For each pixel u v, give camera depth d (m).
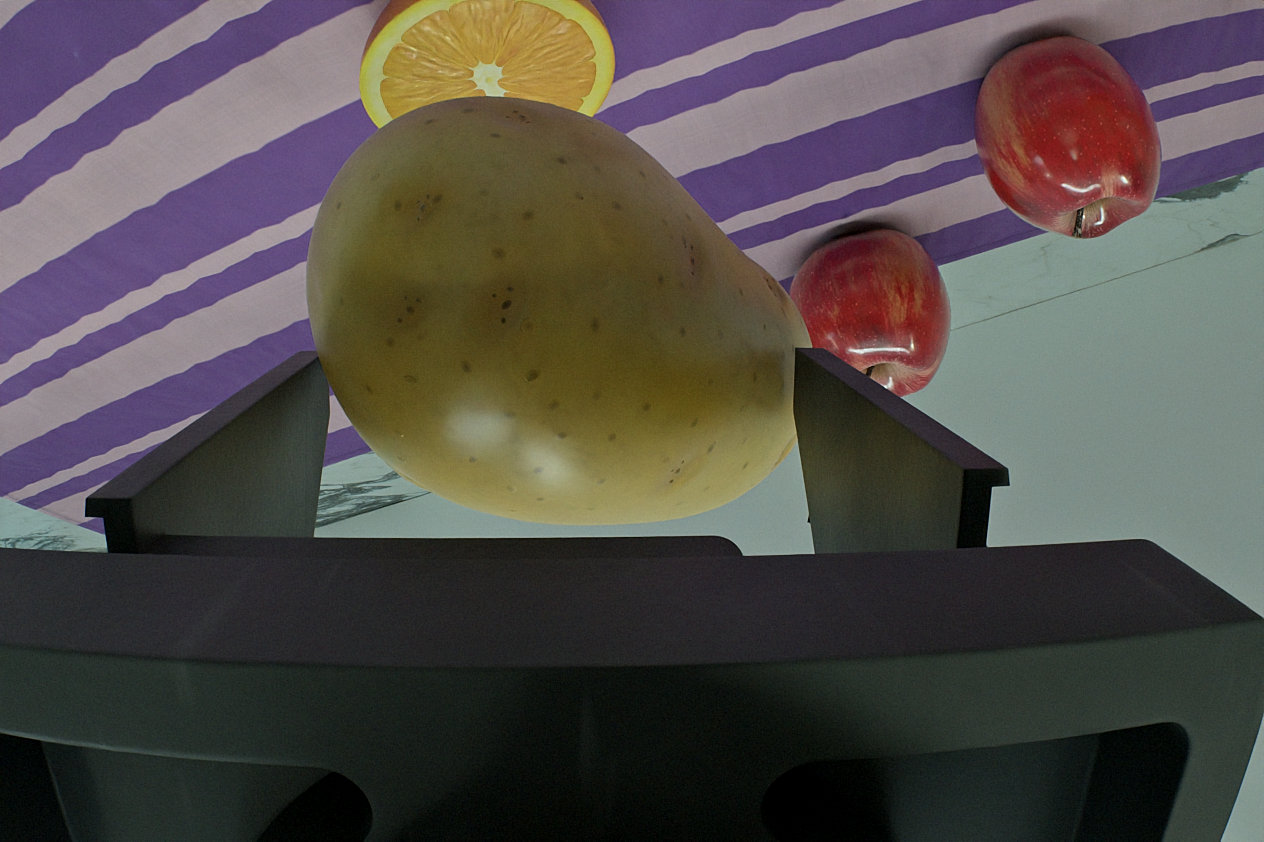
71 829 0.075
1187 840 0.065
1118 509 0.552
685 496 0.160
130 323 0.446
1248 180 0.505
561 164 0.134
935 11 0.357
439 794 0.060
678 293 0.140
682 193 0.151
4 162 0.328
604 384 0.134
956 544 0.095
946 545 0.097
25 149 0.326
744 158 0.426
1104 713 0.062
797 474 0.625
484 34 0.285
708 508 0.173
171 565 0.073
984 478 0.093
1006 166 0.371
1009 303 0.600
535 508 0.147
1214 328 0.561
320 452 0.155
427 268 0.127
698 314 0.143
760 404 0.159
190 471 0.097
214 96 0.331
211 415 0.114
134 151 0.345
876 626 0.064
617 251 0.133
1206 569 0.522
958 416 0.602
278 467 0.131
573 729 0.060
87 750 0.073
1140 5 0.362
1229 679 0.062
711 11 0.343
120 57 0.301
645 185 0.142
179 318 0.452
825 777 0.077
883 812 0.078
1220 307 0.563
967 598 0.068
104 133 0.332
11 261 0.382
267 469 0.125
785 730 0.061
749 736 0.060
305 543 0.089
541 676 0.059
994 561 0.075
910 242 0.476
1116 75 0.351
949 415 0.604
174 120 0.337
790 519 0.618
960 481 0.094
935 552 0.077
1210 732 0.063
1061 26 0.372
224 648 0.059
